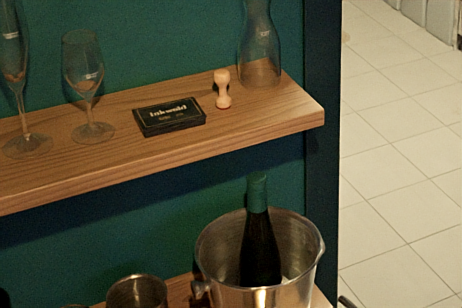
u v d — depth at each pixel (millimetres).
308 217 1621
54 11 1202
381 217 3270
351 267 3015
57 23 1212
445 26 4569
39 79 1233
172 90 1315
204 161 1451
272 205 1576
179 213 1470
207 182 1474
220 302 1358
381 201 3358
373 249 3105
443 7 4544
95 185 1128
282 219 1487
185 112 1230
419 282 2961
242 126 1232
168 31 1310
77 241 1384
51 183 1095
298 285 1354
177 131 1214
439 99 4082
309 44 1449
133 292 1442
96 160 1143
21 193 1076
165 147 1177
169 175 1425
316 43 1455
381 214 3286
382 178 3495
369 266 3023
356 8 4975
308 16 1423
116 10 1251
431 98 4087
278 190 1568
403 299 2885
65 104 1266
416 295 2904
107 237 1412
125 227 1423
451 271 3017
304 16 1422
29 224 1324
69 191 1111
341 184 3448
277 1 1392
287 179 1568
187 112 1230
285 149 1535
